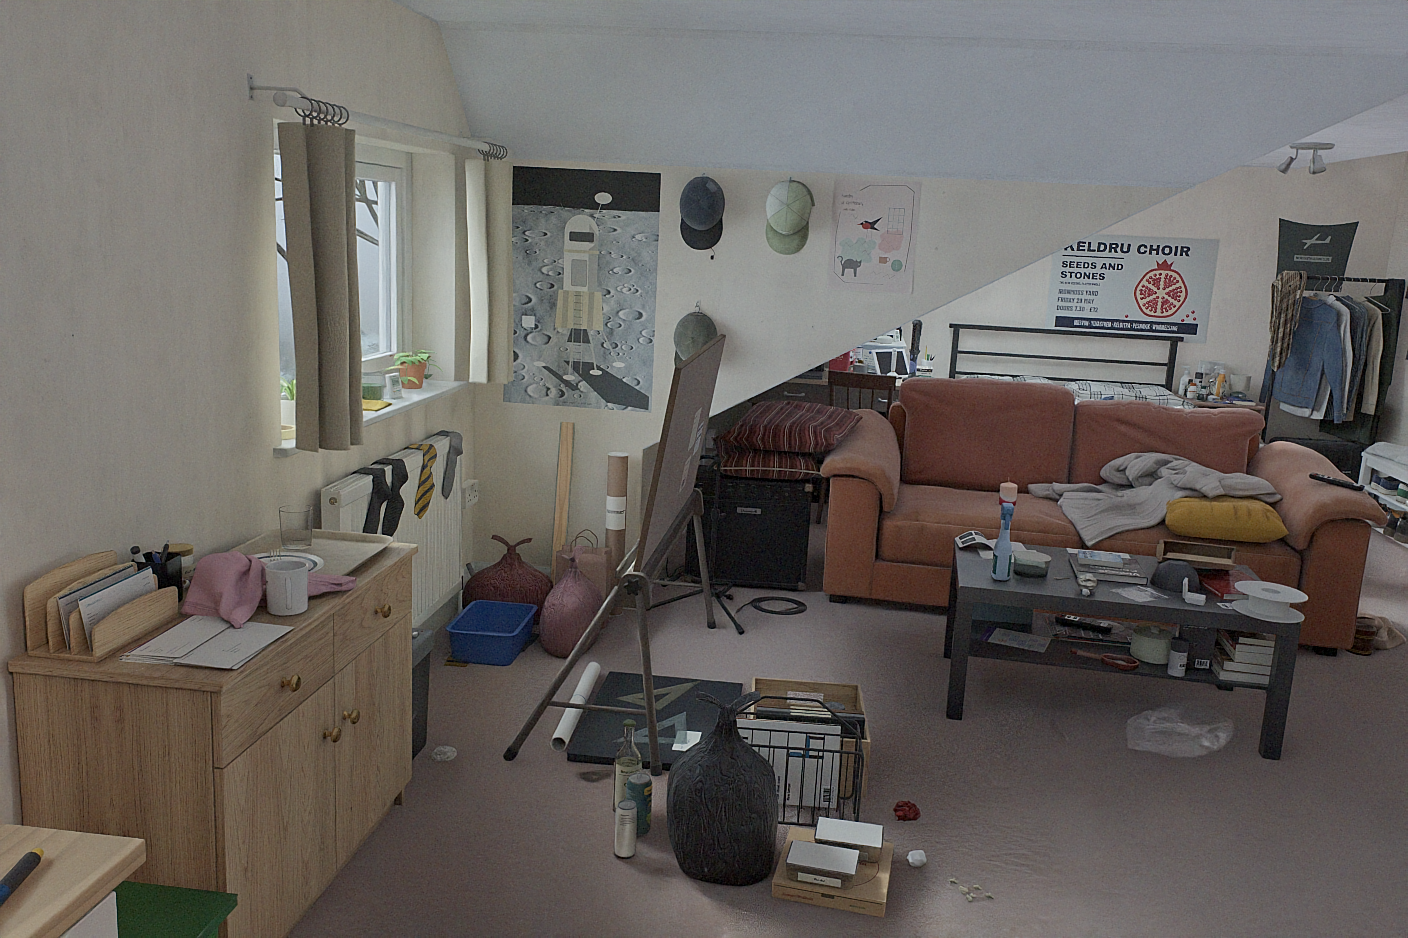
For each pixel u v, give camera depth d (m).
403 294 4.155
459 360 4.294
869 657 4.184
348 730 2.558
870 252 4.194
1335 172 7.106
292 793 2.311
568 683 3.808
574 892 2.634
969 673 4.081
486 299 4.066
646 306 4.338
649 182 4.247
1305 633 4.400
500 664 3.921
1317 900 2.770
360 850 2.762
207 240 2.584
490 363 4.139
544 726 3.480
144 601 2.168
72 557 2.213
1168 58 3.614
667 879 2.705
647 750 3.301
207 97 2.546
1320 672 4.284
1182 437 4.935
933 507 4.677
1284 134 3.796
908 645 4.327
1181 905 2.716
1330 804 3.258
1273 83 3.643
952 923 2.592
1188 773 3.399
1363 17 3.054
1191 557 3.713
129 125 2.287
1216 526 4.365
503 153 4.109
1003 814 3.094
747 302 4.288
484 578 4.286
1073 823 3.067
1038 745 3.528
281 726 2.242
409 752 2.946
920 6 3.170
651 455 4.660
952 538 4.578
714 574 4.894
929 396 5.128
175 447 2.521
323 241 2.777
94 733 2.055
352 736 2.582
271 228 2.859
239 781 2.098
